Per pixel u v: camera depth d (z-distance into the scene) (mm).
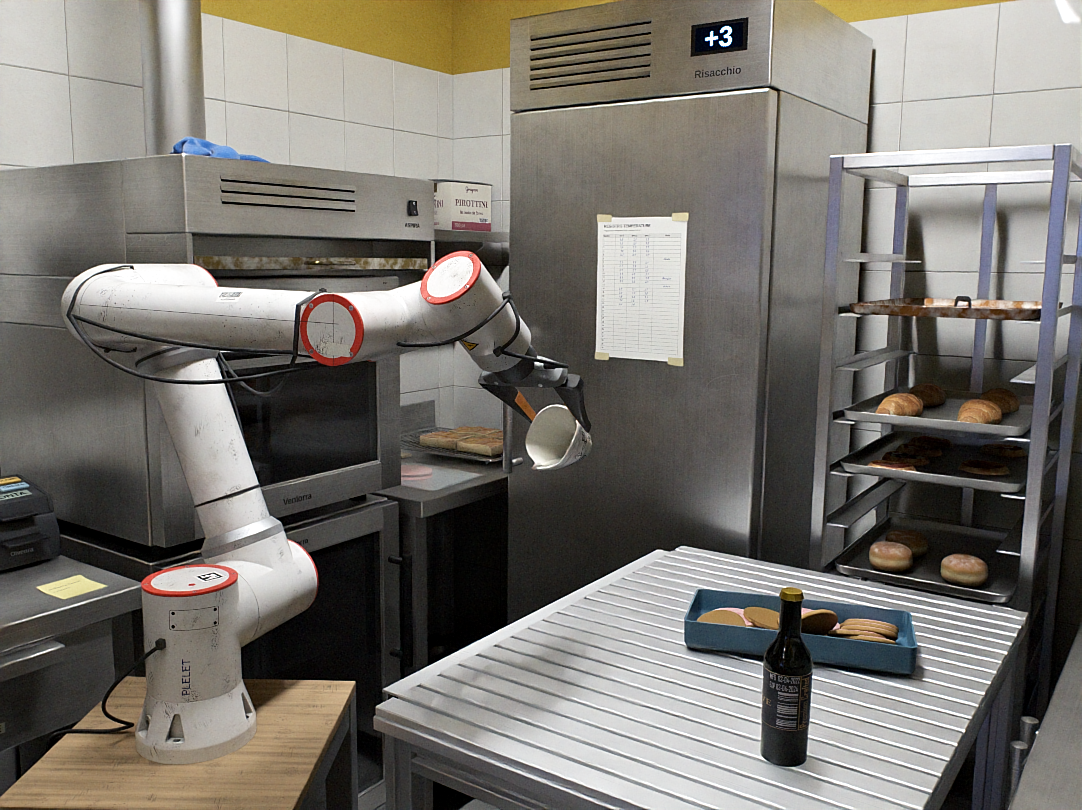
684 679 1312
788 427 2066
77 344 1756
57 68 2040
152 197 1576
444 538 3097
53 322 1796
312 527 1961
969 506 2236
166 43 1921
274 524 1347
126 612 1572
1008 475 1897
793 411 2082
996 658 1392
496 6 2948
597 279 2085
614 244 2051
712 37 1874
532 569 2279
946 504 2341
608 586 1683
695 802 1018
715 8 1866
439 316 1125
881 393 2198
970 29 2194
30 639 1444
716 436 1965
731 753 1116
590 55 2036
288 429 1873
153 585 1198
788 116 1907
